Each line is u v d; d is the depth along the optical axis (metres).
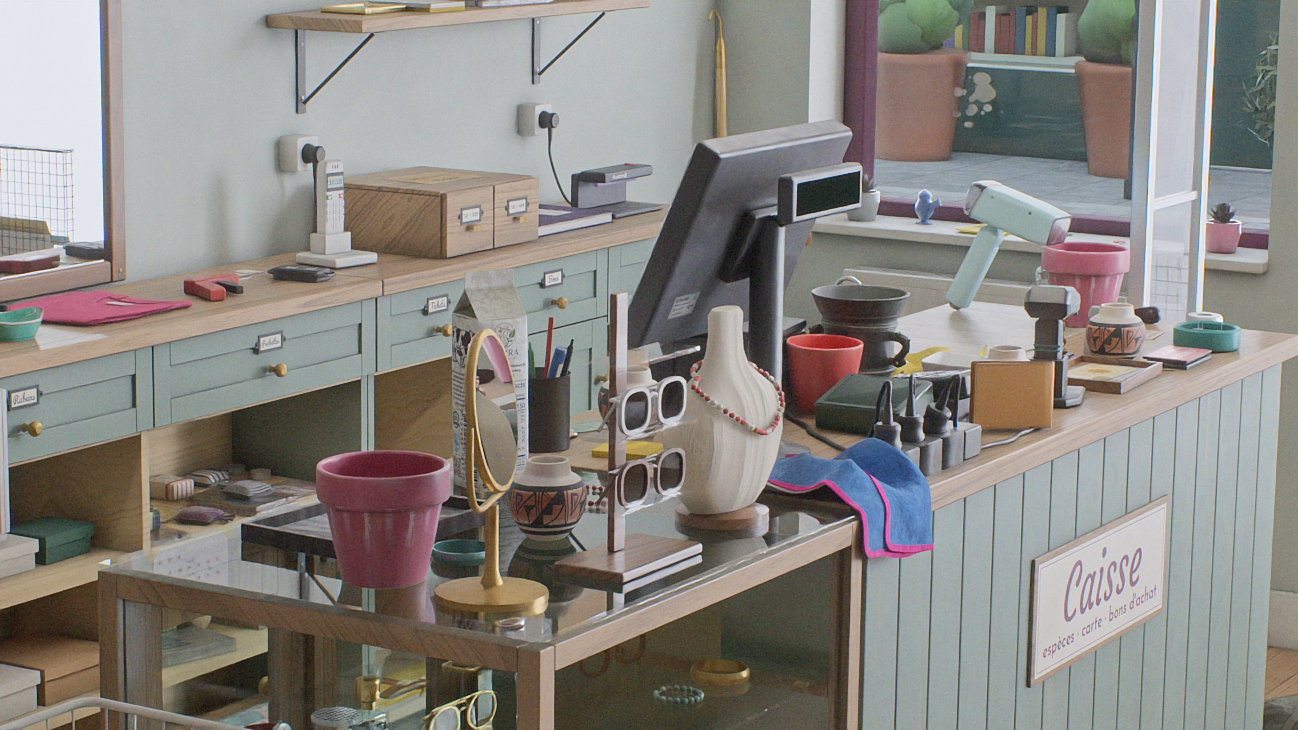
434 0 5.757
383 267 5.455
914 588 3.771
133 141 5.275
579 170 6.527
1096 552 4.258
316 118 5.714
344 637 3.135
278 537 3.371
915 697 3.808
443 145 6.081
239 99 5.512
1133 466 4.362
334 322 5.230
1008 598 4.026
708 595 3.291
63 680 4.826
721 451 3.449
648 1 6.275
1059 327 4.241
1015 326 4.899
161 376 4.849
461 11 5.706
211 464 5.481
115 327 4.792
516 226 5.750
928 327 4.878
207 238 5.476
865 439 3.747
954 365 4.260
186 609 3.243
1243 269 6.348
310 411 5.419
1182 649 4.616
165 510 5.184
